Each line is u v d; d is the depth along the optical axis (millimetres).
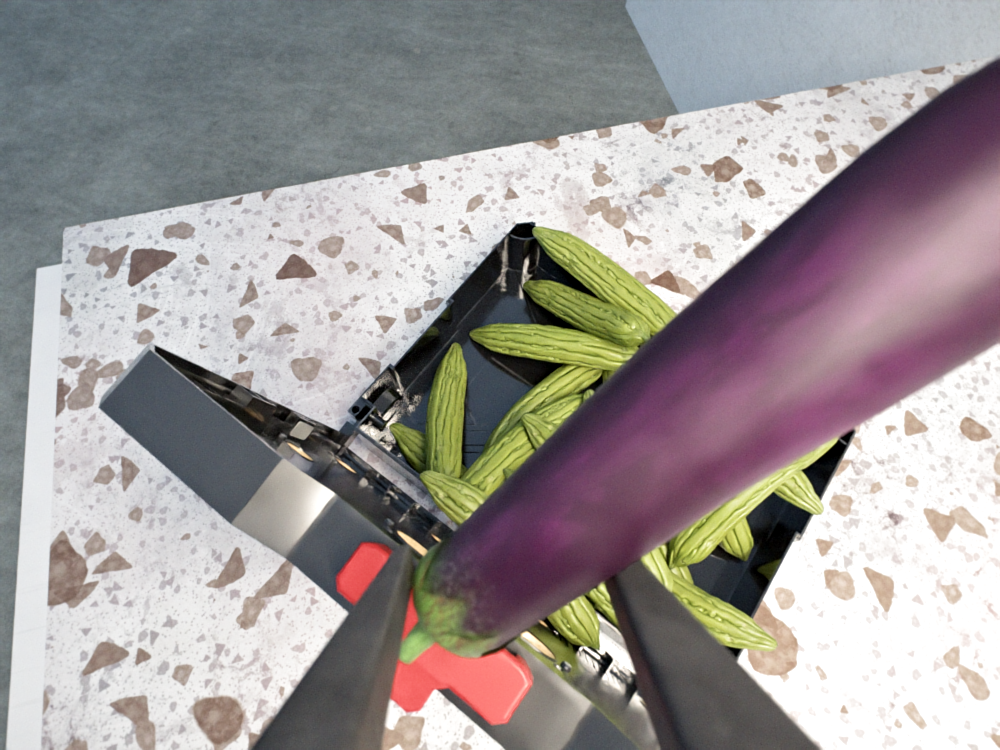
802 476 501
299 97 1925
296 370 628
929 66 1039
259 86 1942
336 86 1947
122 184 1773
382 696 118
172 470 254
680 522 129
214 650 521
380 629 127
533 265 667
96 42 2013
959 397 627
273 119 1885
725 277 123
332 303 662
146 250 686
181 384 264
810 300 106
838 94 802
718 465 119
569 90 1954
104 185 1771
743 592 516
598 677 400
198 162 1811
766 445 117
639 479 123
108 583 541
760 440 116
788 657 525
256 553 554
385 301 664
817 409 112
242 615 532
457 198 723
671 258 692
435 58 2005
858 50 1178
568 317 592
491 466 496
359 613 134
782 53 1391
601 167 745
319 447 486
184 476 253
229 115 1889
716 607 459
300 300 663
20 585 542
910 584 551
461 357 603
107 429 600
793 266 109
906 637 532
